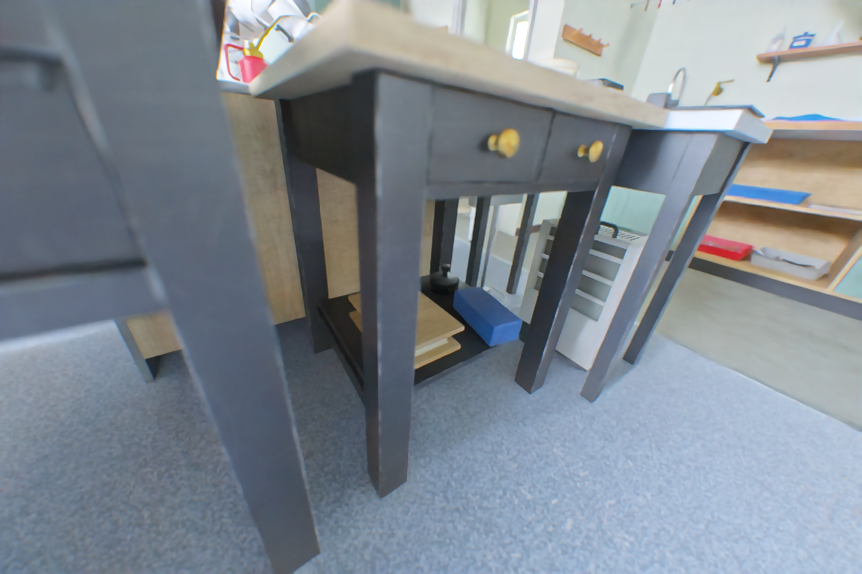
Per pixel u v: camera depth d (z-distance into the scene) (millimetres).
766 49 1855
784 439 767
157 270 207
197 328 237
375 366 420
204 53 177
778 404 880
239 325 256
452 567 486
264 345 278
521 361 839
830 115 1711
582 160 504
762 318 1375
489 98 336
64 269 192
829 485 664
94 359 833
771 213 1964
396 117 278
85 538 483
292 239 845
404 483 598
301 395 775
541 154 435
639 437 739
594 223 628
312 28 251
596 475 643
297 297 928
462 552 504
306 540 448
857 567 529
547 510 573
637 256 744
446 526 537
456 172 351
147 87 170
